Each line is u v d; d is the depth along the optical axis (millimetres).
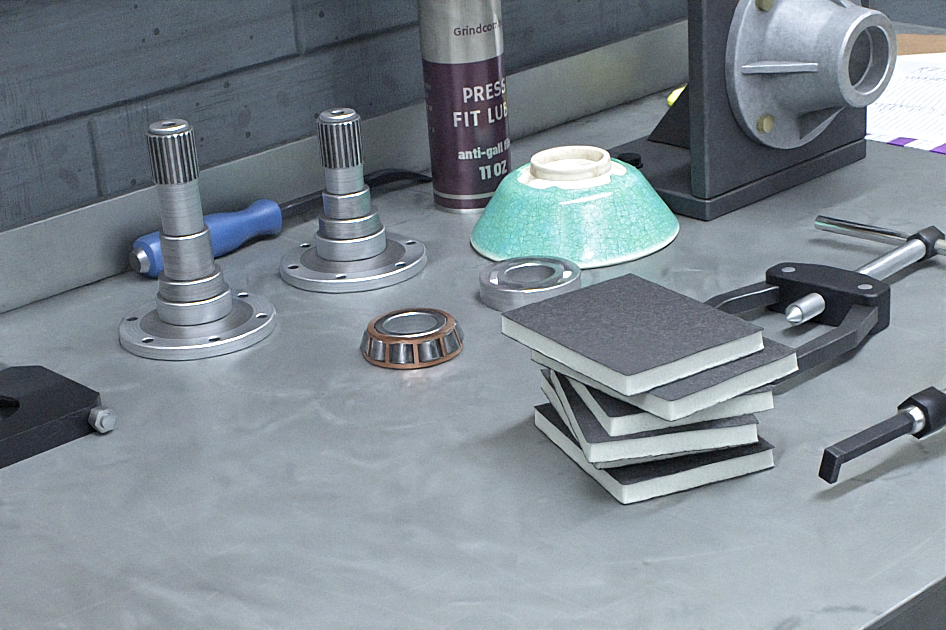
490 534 1023
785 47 1411
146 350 1286
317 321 1328
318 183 1555
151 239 1423
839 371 1182
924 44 1867
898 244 1347
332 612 960
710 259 1381
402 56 1619
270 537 1039
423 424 1158
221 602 978
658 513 1030
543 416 1128
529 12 1705
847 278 1249
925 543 978
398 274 1381
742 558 978
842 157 1546
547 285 1310
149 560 1025
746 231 1429
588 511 1038
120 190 1466
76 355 1304
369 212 1399
